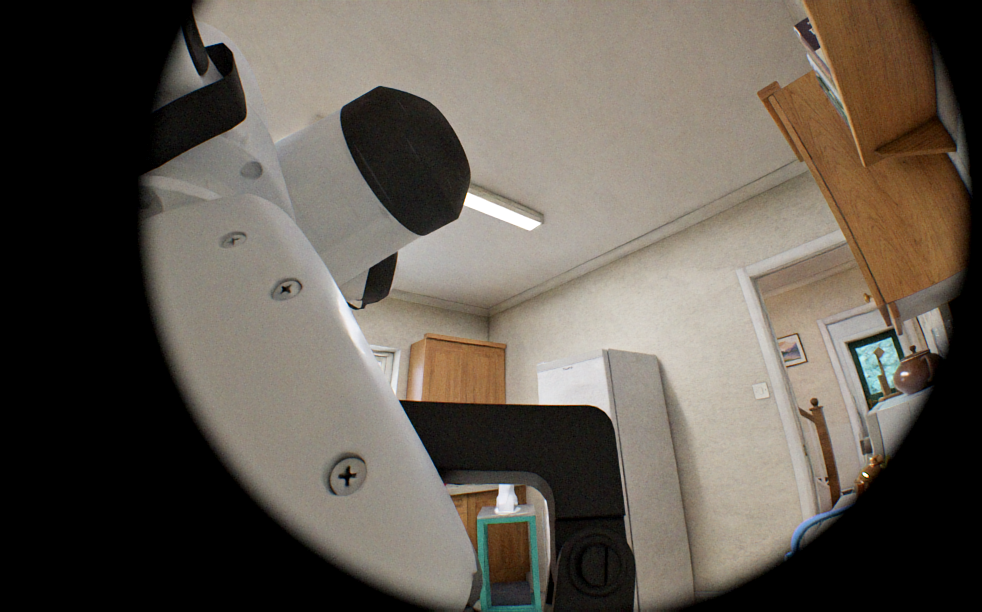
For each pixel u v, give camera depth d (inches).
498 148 78.08
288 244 2.72
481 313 166.03
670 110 72.43
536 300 148.13
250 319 2.09
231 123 3.48
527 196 93.92
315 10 49.34
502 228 106.71
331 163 7.20
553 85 65.35
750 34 58.49
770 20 56.26
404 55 57.70
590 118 72.76
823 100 39.53
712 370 89.54
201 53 3.26
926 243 28.15
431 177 7.93
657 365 98.82
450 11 52.30
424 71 60.67
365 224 7.62
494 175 85.70
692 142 80.98
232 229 2.68
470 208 96.64
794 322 166.97
